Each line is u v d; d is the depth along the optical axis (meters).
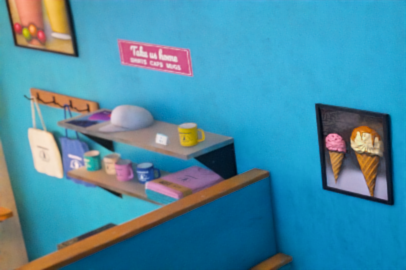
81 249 2.875
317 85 3.204
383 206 3.199
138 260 3.067
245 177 3.474
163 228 3.133
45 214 4.935
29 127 4.708
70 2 4.049
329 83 3.161
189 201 3.249
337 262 3.470
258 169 3.559
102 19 3.932
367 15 2.940
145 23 3.739
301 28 3.157
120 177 3.906
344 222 3.363
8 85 4.698
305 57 3.194
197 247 3.293
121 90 4.028
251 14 3.299
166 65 3.739
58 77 4.343
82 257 2.860
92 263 2.906
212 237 3.348
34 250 5.183
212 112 3.653
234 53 3.437
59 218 4.844
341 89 3.133
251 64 3.395
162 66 3.760
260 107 3.448
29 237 5.167
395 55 2.921
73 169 4.448
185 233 3.227
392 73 2.956
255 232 3.547
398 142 3.045
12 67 4.604
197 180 3.659
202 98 3.664
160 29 3.686
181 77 3.707
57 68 4.320
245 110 3.512
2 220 4.590
